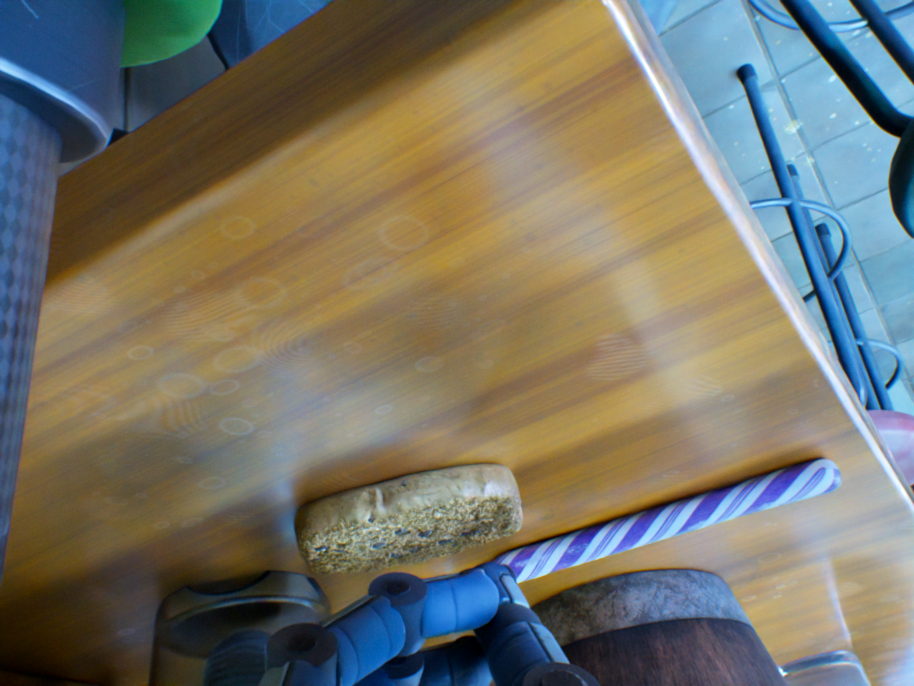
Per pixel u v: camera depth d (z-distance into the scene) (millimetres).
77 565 328
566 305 251
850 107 1579
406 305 239
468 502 311
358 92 187
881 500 406
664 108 199
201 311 228
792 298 273
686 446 334
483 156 201
